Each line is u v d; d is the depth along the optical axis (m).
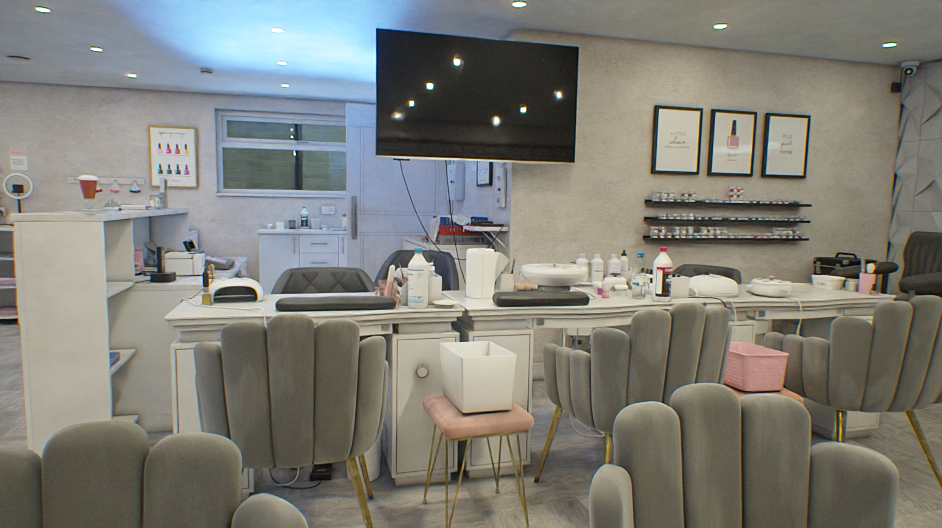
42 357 2.445
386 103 3.449
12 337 5.122
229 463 0.858
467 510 2.366
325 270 3.151
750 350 2.915
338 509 2.357
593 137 4.069
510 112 3.646
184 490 0.853
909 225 4.678
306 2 3.417
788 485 1.086
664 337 2.021
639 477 1.005
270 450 1.790
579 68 3.990
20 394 3.656
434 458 2.399
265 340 1.704
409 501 2.430
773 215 4.425
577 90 3.745
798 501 1.086
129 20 3.823
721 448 1.074
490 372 2.136
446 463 2.153
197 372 1.782
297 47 4.423
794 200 4.462
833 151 4.597
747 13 3.474
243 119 6.624
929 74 4.518
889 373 2.350
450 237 4.248
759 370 2.431
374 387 1.879
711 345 2.090
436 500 2.442
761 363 2.430
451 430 2.069
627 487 0.961
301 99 6.650
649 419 1.025
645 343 2.020
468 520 2.292
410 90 3.476
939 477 2.524
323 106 6.718
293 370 1.726
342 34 4.058
